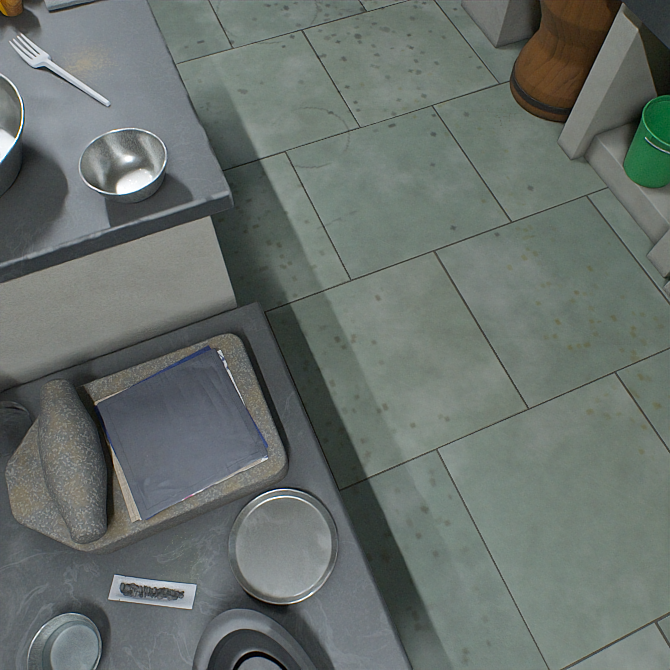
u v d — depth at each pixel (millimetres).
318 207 1864
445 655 1308
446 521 1437
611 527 1432
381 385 1595
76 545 855
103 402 948
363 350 1642
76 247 820
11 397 1024
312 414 1557
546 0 1745
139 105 927
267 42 2213
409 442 1524
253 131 2008
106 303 965
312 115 2043
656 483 1481
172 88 944
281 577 895
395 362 1626
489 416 1557
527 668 1298
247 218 1844
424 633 1327
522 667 1299
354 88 2104
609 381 1604
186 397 953
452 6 2310
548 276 1754
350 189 1898
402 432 1536
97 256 860
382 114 2047
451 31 2245
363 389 1590
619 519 1441
